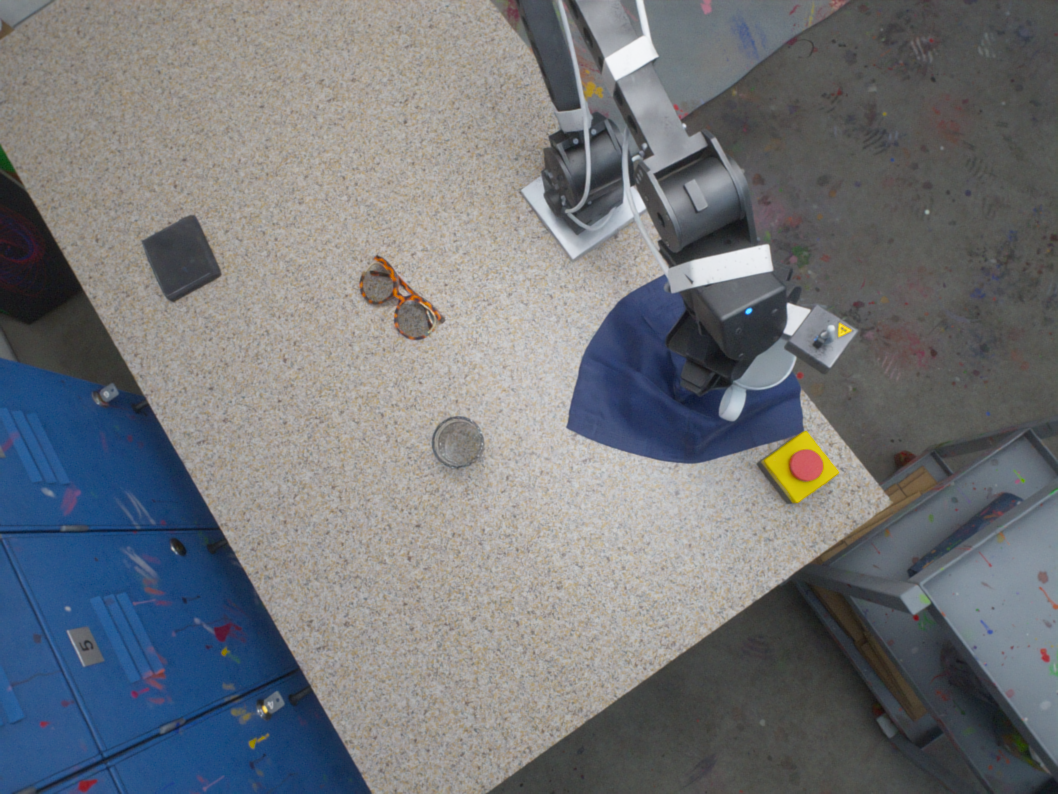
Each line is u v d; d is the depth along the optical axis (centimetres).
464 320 105.1
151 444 127.4
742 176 56.6
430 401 103.5
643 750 157.6
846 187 175.1
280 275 109.3
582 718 94.0
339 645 98.8
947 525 112.8
